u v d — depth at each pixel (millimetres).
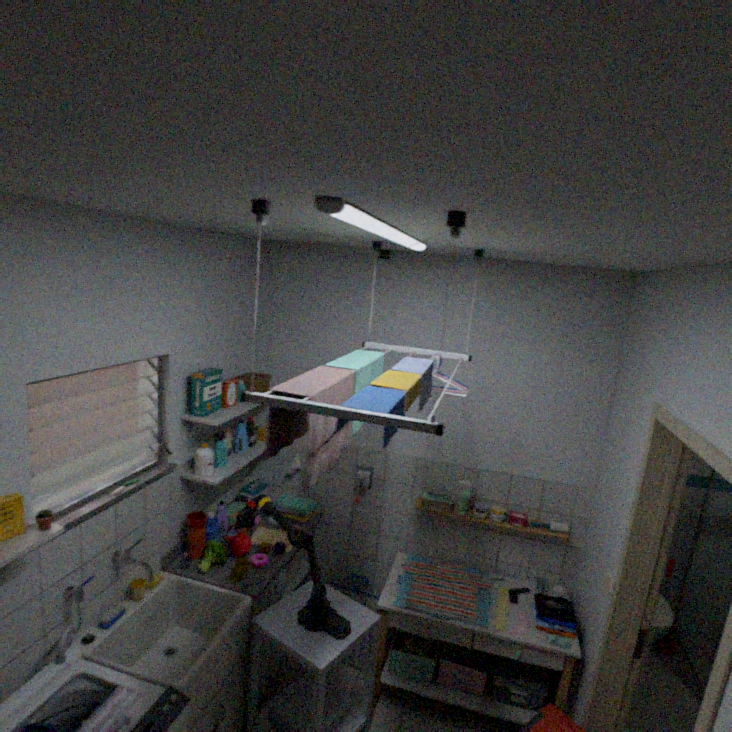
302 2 273
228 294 2937
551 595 2951
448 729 2778
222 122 532
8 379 1641
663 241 1203
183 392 2631
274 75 384
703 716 1291
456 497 3142
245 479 3478
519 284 2840
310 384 1433
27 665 1852
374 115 462
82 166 902
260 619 2443
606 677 2261
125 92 456
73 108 524
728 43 267
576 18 261
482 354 2960
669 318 2069
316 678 2195
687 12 243
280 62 358
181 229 2425
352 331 3151
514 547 3095
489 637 2608
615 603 2203
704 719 1283
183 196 1235
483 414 3017
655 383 2133
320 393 1381
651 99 357
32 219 1646
